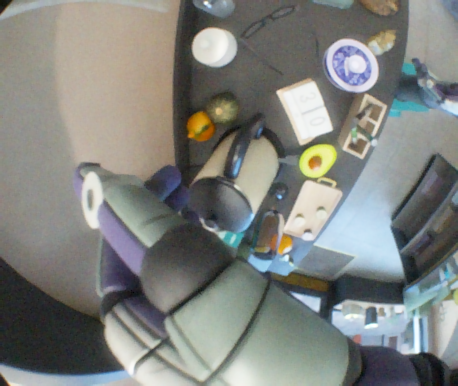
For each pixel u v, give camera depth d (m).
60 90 0.107
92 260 0.243
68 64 0.098
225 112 0.334
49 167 0.132
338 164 0.369
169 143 0.410
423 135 0.722
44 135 0.111
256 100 0.349
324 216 0.436
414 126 0.735
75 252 0.200
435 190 0.753
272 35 0.245
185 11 0.206
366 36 0.168
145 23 0.166
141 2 0.116
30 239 0.108
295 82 0.296
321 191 0.424
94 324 0.196
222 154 0.298
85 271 0.224
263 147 0.338
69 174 0.170
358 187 1.235
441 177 0.710
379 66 0.197
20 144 0.077
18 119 0.063
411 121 0.730
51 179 0.140
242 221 0.271
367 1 0.097
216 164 0.275
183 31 0.242
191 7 0.210
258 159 0.308
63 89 0.111
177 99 0.345
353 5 0.130
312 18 0.191
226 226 0.290
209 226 0.272
